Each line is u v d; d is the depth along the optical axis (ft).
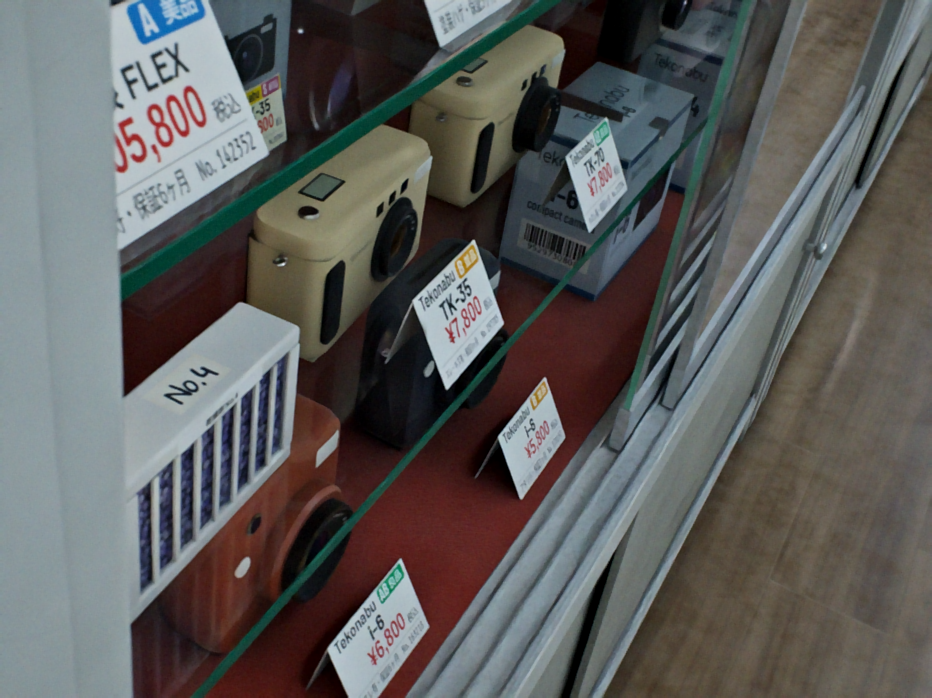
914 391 5.940
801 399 5.751
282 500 2.017
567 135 2.986
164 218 0.926
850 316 6.406
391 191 1.795
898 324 6.412
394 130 1.924
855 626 4.633
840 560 4.911
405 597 2.184
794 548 4.928
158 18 0.936
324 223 1.673
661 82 3.592
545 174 3.067
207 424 1.327
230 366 1.387
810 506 5.148
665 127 3.151
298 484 2.054
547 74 2.298
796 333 6.200
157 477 1.267
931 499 5.301
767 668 4.404
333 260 1.672
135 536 1.270
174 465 1.299
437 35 1.260
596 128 2.229
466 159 2.116
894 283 6.749
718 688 4.298
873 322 6.392
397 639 2.156
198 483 1.364
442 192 2.170
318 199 1.719
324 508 2.068
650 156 3.105
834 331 6.267
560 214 3.103
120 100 0.898
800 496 5.191
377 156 1.848
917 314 6.520
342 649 2.029
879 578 4.861
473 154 2.113
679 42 3.505
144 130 0.916
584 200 2.164
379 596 2.122
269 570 2.024
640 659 4.352
